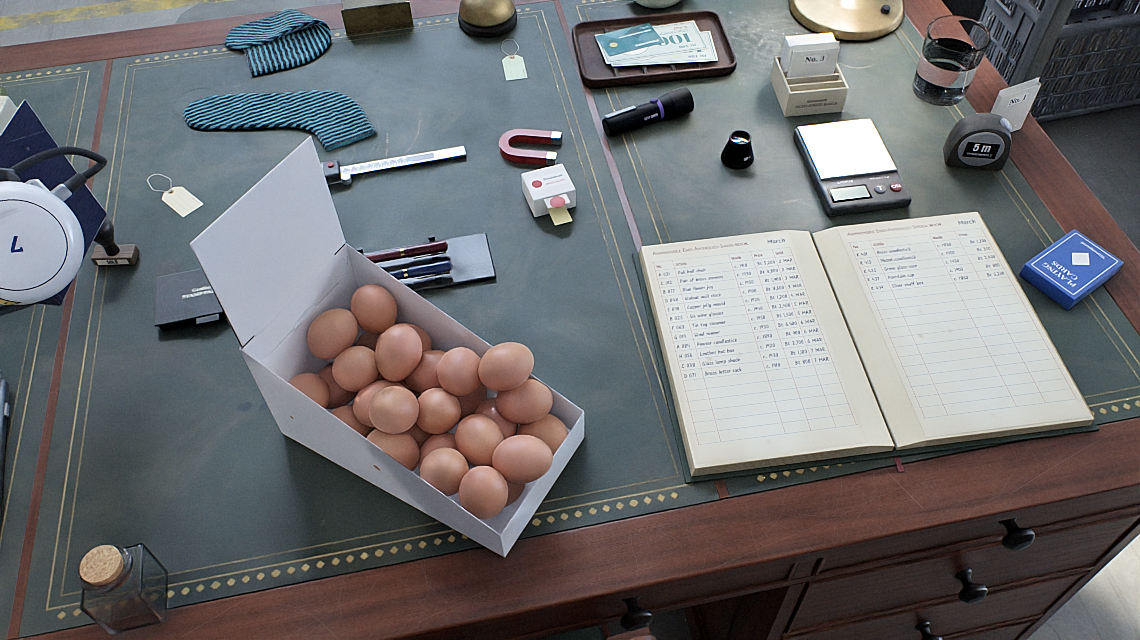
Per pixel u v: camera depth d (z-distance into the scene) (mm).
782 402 943
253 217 781
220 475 924
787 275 1047
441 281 1062
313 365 953
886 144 1209
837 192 1131
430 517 893
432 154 1199
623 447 937
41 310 1059
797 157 1197
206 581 857
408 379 922
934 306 1021
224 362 1010
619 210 1143
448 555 868
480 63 1327
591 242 1111
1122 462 918
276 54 1337
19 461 938
